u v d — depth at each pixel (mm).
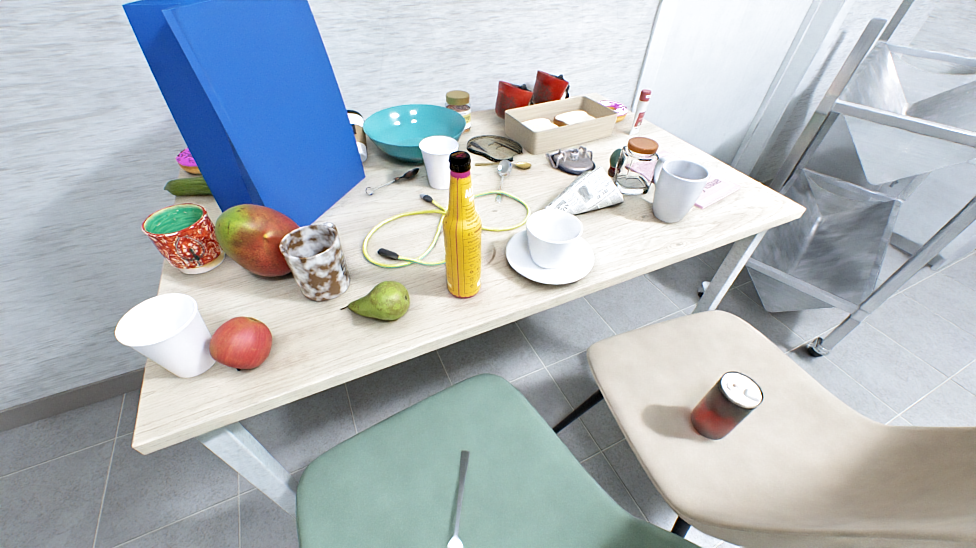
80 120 803
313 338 543
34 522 1008
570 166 890
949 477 534
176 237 568
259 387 487
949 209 1714
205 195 789
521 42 1097
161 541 987
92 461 1119
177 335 440
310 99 666
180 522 1018
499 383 811
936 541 343
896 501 531
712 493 654
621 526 592
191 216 630
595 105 1067
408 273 642
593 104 1072
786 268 1643
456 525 617
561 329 1516
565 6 1085
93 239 953
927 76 1503
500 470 688
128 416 1218
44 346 1069
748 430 759
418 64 1017
